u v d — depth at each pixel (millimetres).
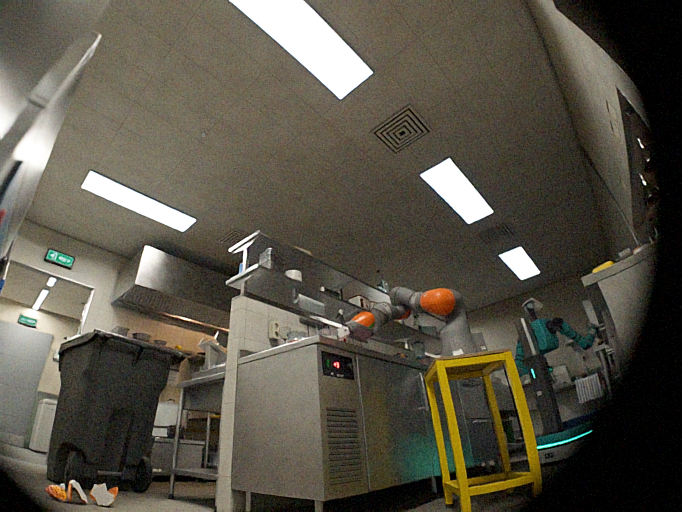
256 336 2252
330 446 1404
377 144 2907
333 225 3907
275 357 1825
